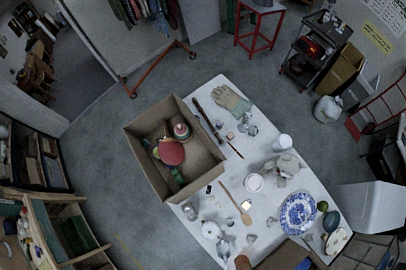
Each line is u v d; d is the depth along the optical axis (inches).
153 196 58.87
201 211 30.07
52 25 113.50
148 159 31.34
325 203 25.67
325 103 56.17
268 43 81.36
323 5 44.66
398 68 26.84
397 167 37.10
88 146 67.53
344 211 32.28
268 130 34.60
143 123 31.15
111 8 42.25
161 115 33.19
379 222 18.50
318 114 60.57
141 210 57.13
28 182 40.43
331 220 25.80
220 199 30.64
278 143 29.01
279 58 77.17
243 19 90.28
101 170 63.29
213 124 35.86
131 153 65.11
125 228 54.60
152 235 53.57
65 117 74.83
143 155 29.76
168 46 81.75
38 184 39.81
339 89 69.14
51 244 24.37
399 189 19.55
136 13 39.00
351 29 39.98
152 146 34.85
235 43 79.46
